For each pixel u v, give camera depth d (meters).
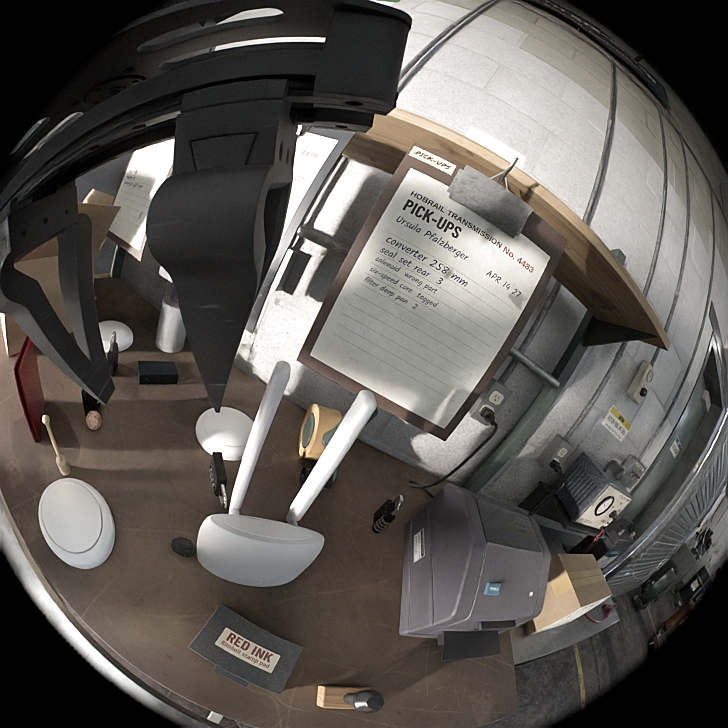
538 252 0.242
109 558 0.117
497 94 0.358
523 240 0.241
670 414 0.496
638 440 0.552
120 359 0.392
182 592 0.153
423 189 0.243
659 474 0.717
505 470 0.648
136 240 0.304
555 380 0.489
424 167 0.235
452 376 0.298
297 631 0.181
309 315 0.599
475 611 0.185
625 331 0.341
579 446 0.594
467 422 0.619
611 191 0.376
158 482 0.264
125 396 0.337
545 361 0.548
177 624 0.109
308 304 0.592
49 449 0.139
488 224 0.244
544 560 0.250
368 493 0.492
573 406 0.566
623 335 0.345
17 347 0.141
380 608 0.257
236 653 0.109
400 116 0.230
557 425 0.587
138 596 0.106
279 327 0.618
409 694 0.110
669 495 0.617
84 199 0.337
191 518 0.254
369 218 0.262
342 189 0.507
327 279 0.570
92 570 0.083
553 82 0.282
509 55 0.276
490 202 0.227
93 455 0.207
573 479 0.538
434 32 0.286
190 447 0.358
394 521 0.447
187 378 0.496
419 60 0.351
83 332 0.055
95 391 0.060
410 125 0.238
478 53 0.303
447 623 0.184
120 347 0.404
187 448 0.352
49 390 0.194
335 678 0.125
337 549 0.337
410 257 0.268
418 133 0.250
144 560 0.154
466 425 0.622
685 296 0.376
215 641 0.111
